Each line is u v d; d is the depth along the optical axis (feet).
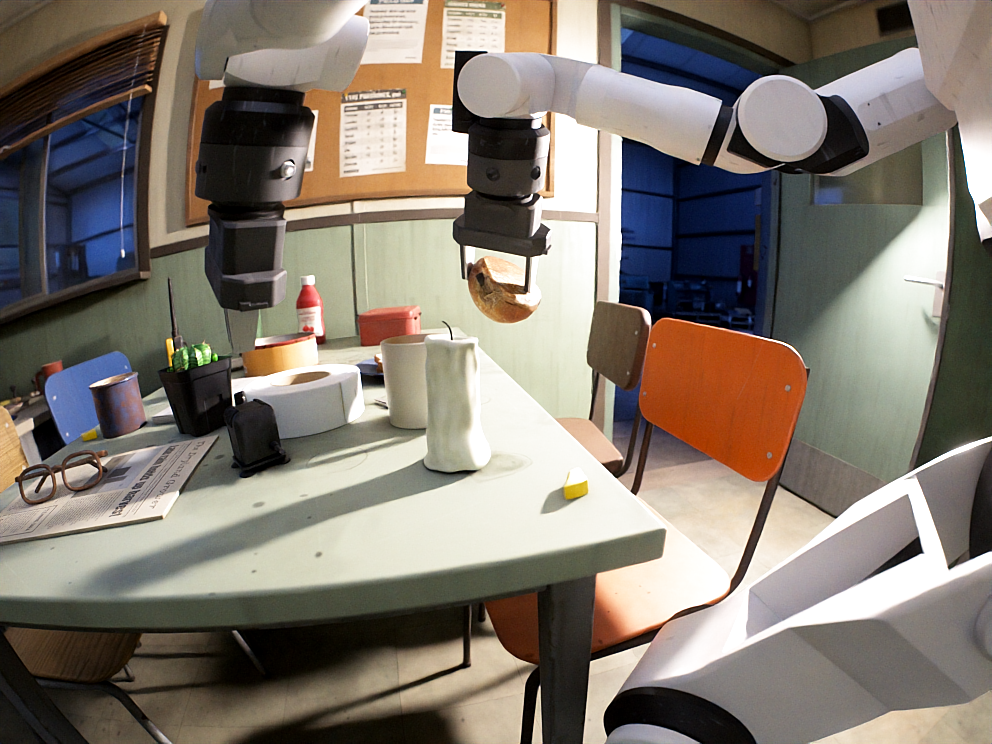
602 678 3.201
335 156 3.457
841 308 4.838
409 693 2.960
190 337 3.558
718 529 5.277
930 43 0.465
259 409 1.151
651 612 1.971
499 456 1.324
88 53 1.567
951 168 2.510
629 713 1.010
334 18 0.422
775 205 5.599
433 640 3.532
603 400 5.494
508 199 1.427
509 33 3.452
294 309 3.918
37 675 0.916
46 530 0.681
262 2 0.343
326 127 3.297
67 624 0.524
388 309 3.750
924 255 3.563
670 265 40.125
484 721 2.781
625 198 36.297
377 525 0.941
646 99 1.020
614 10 3.645
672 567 2.298
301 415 1.430
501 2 3.251
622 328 3.585
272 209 0.850
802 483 5.901
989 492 0.637
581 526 0.965
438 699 2.938
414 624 3.699
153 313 3.286
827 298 5.013
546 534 0.934
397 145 3.630
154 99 2.357
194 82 2.473
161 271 3.177
